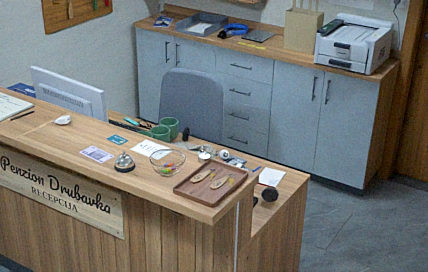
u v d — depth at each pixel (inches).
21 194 116.87
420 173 166.40
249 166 115.91
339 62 142.39
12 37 141.55
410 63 150.91
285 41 156.29
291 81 154.55
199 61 168.41
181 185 85.79
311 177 166.08
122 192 99.72
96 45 167.39
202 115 133.10
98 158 92.78
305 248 139.89
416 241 143.22
